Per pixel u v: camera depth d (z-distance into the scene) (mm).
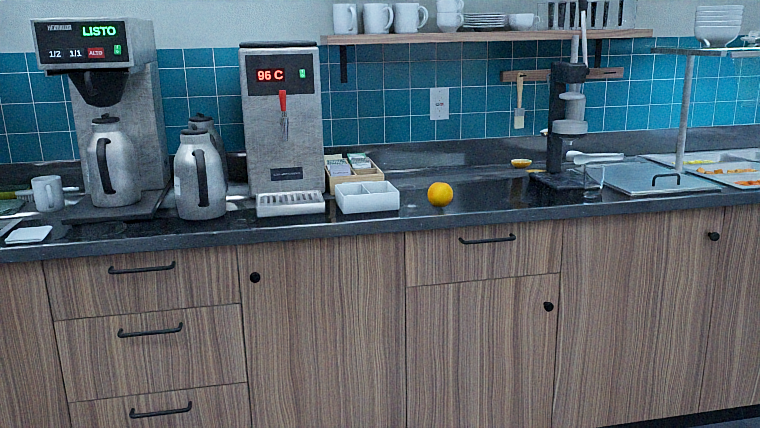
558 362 2071
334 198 2015
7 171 2147
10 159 2157
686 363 2175
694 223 2030
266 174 1971
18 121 2131
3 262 1610
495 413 2076
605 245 1987
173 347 1800
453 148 2434
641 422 2283
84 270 1694
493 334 1994
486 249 1910
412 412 2013
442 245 1878
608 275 2019
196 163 1715
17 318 1694
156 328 1776
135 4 2107
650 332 2110
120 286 1724
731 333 2178
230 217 1830
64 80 2125
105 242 1646
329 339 1889
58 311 1710
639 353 2125
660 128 2606
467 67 2381
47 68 1656
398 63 2326
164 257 1727
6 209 1922
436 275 1901
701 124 2638
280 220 1792
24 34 2067
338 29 2067
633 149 2585
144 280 1733
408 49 2320
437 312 1935
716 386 2228
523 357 2039
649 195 1976
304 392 1920
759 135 2684
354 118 2349
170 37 2155
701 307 2124
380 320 1905
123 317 1749
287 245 1785
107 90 1768
